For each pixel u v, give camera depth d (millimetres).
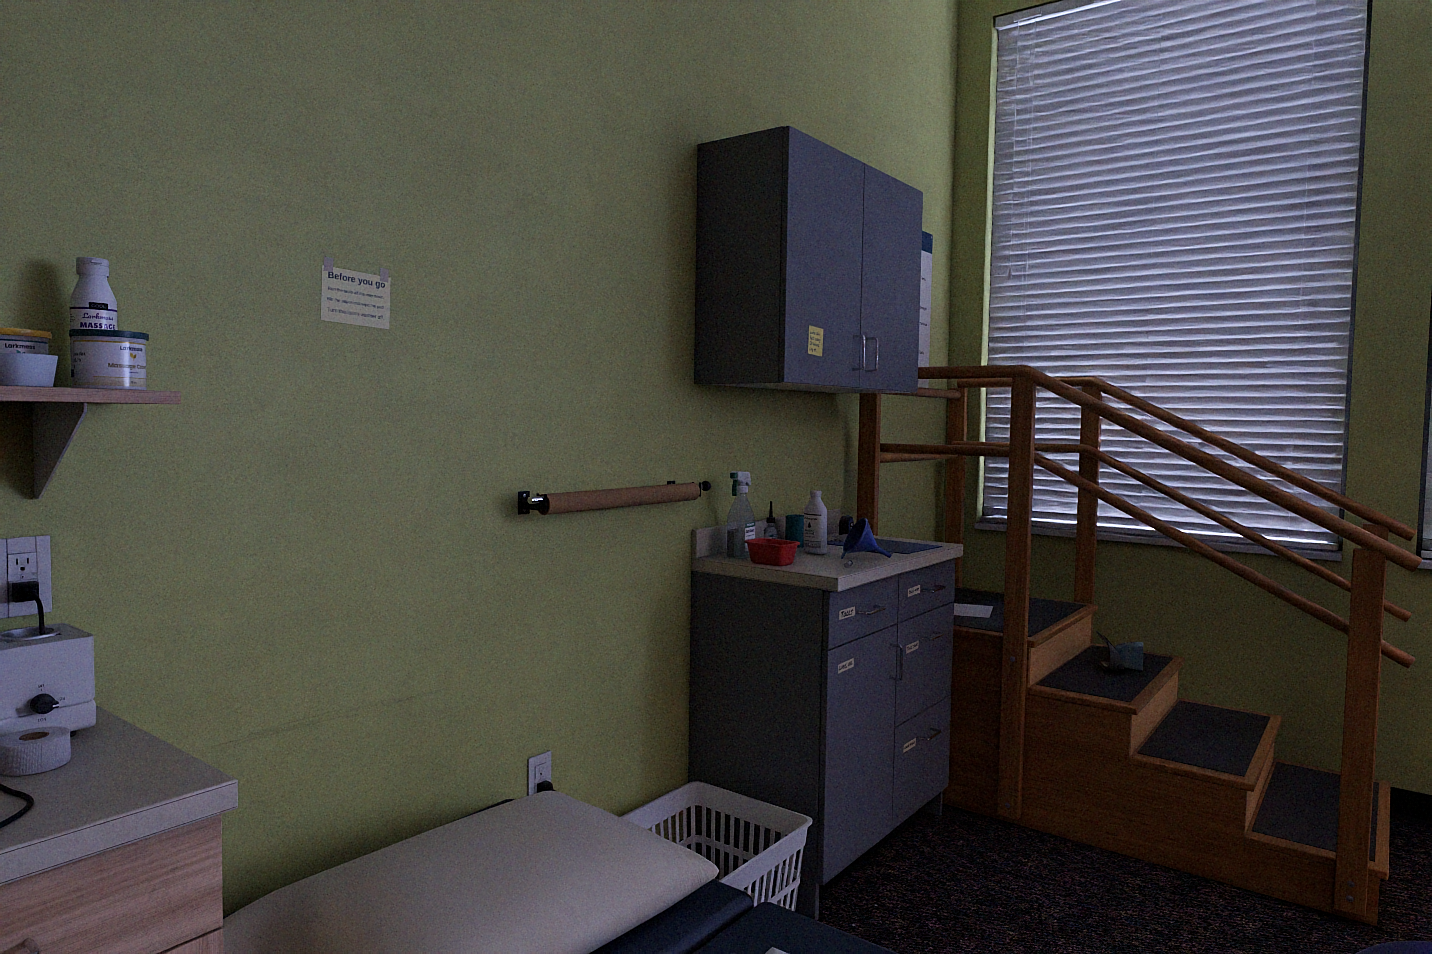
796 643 2356
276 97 1569
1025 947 2252
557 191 2094
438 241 1844
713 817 2459
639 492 2223
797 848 2232
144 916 1057
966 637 3024
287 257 1597
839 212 2539
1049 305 3701
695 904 1576
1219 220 3331
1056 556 3690
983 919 2376
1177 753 2755
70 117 1330
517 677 2066
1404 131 2968
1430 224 2937
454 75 1856
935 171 3746
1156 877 2611
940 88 3748
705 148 2478
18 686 1186
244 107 1527
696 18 2467
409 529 1821
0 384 1109
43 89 1302
